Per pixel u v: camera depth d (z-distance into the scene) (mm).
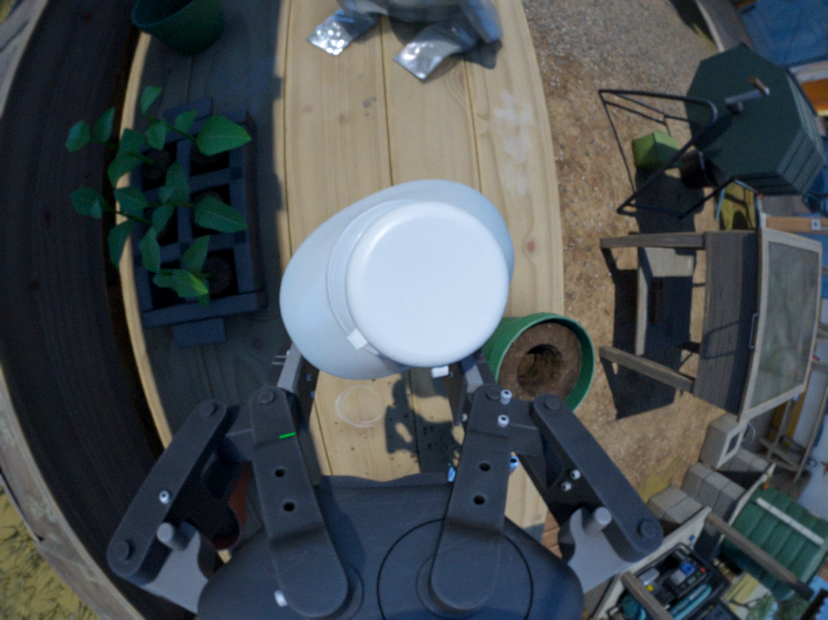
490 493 62
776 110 401
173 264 258
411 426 359
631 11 1062
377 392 342
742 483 1714
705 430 1910
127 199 127
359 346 61
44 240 158
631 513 60
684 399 1722
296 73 250
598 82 1147
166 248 229
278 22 226
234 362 303
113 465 240
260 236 281
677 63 1203
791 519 974
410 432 361
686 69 1225
